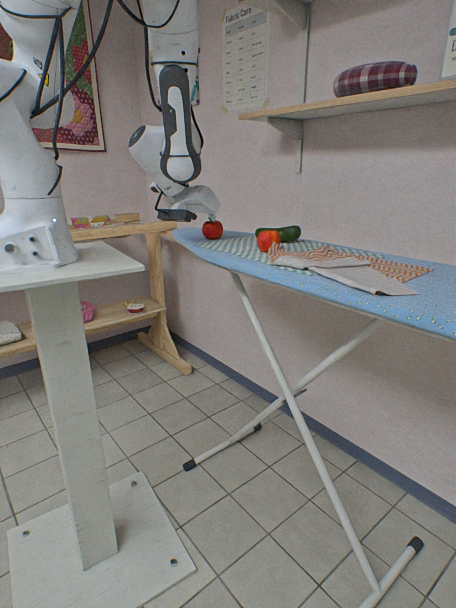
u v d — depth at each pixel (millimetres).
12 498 1359
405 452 1348
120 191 2270
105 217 2108
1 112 677
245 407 1854
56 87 742
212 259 1025
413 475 1345
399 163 1138
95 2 1942
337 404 1546
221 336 2096
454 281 781
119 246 2356
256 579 1090
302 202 1451
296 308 1602
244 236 1282
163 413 1812
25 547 1174
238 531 1230
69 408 936
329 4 1198
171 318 2512
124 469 1481
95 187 2172
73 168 2073
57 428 934
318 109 1105
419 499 1342
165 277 2448
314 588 1069
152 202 2358
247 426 1465
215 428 1708
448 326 584
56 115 720
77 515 1037
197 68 1737
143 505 1310
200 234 1322
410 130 1093
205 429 1702
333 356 1051
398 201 1165
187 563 1121
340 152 1280
